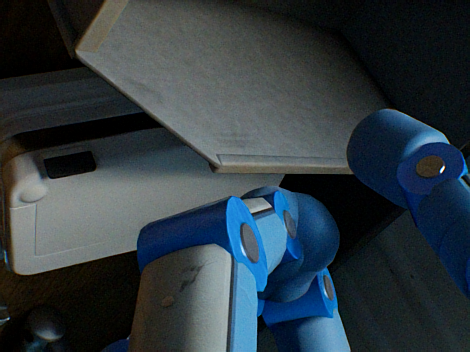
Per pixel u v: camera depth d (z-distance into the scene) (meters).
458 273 0.133
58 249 0.398
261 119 0.317
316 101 0.364
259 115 0.318
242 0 0.386
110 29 0.265
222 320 0.098
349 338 0.637
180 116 0.279
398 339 0.598
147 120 0.368
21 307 0.601
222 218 0.111
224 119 0.298
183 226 0.114
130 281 0.665
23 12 0.322
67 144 0.345
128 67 0.279
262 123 0.315
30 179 0.329
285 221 0.147
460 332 0.555
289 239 0.146
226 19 0.363
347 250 0.559
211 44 0.335
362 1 0.441
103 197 0.370
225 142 0.287
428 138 0.155
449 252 0.135
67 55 0.363
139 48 0.293
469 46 0.389
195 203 0.421
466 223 0.134
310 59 0.395
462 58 0.392
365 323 0.620
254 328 0.104
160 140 0.362
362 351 0.626
